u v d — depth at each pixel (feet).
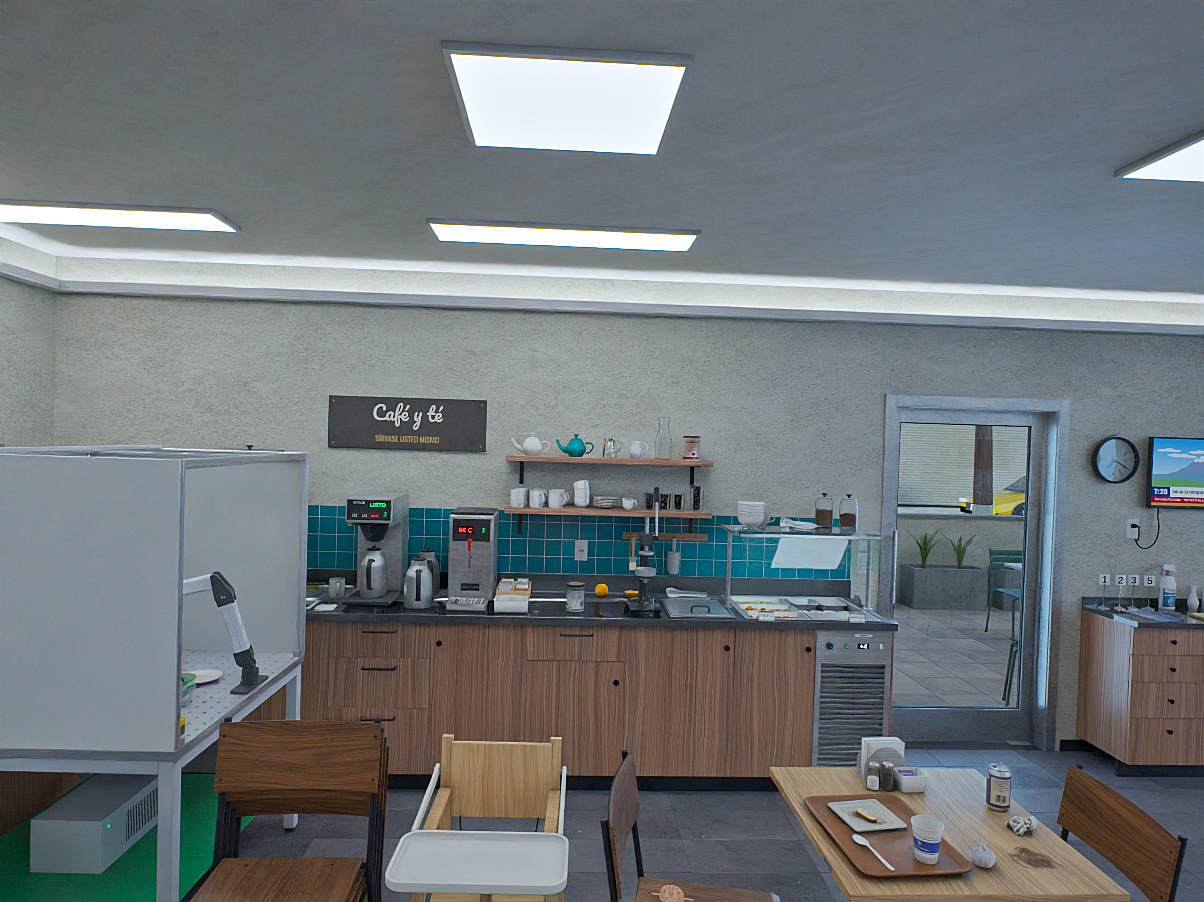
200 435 14.152
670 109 6.782
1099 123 6.982
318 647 12.344
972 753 14.874
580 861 10.676
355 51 6.070
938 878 6.200
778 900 7.518
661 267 13.378
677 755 12.688
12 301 12.881
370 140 7.924
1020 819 7.102
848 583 14.771
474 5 5.367
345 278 14.216
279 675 10.430
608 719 12.614
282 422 14.222
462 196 9.706
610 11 5.390
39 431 13.643
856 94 6.552
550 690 12.553
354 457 14.305
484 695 12.500
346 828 11.369
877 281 13.985
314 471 14.273
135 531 7.724
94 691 7.758
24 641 7.738
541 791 7.545
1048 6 5.169
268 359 14.181
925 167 8.212
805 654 12.756
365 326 14.256
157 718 7.771
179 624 7.832
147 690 7.763
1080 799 7.732
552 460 13.740
